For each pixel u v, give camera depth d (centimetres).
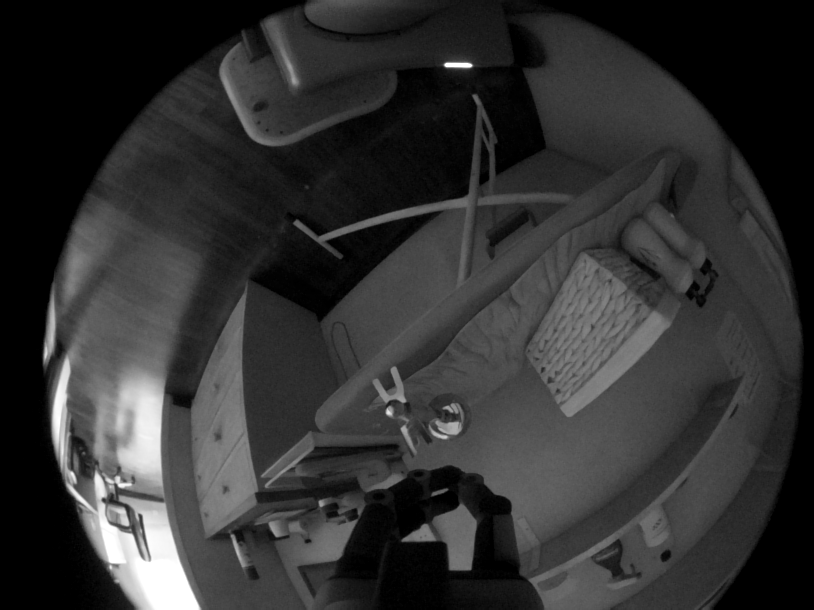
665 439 38.1
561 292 28.1
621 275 20.7
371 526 7.8
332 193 72.7
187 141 20.9
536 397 59.9
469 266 36.7
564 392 33.3
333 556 74.5
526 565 39.6
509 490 56.1
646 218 22.0
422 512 11.5
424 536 59.4
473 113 61.5
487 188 88.4
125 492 89.0
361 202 81.8
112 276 26.9
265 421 53.4
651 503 25.9
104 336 34.0
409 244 99.3
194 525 59.3
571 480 49.1
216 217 52.5
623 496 38.2
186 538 49.4
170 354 74.9
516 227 24.9
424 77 42.0
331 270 101.3
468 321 25.0
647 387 44.7
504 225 24.0
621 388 48.8
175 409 88.5
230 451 50.5
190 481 74.2
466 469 63.3
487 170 90.3
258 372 61.1
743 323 23.4
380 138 61.5
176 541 42.1
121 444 67.8
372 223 68.0
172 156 20.6
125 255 28.8
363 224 69.5
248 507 37.8
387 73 28.0
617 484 42.3
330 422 28.1
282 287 93.7
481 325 26.4
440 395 34.9
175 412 87.6
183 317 69.6
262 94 19.0
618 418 47.3
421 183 85.5
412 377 28.1
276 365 70.0
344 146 58.7
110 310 32.9
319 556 77.6
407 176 80.2
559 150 73.8
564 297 27.5
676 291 19.9
